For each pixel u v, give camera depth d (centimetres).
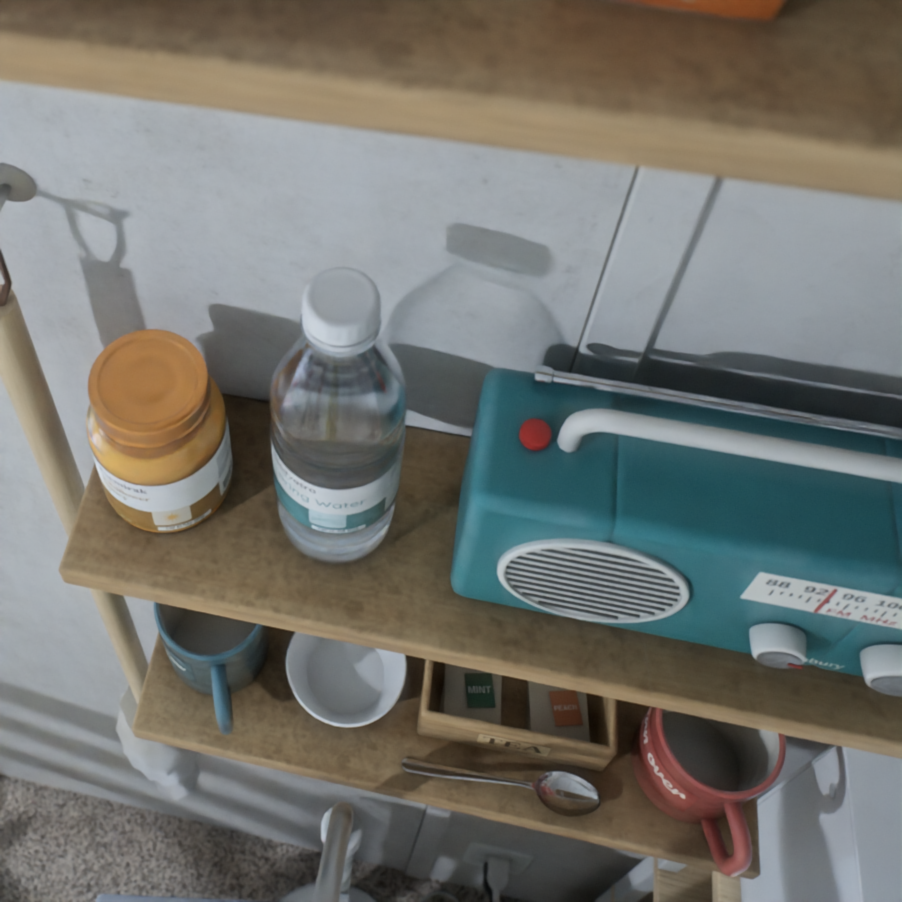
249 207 53.0
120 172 53.1
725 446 47.8
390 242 52.7
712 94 27.2
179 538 61.5
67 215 56.7
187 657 79.0
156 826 172.0
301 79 28.2
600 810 80.1
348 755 82.9
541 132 27.8
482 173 47.7
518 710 84.0
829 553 47.5
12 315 55.8
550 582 53.6
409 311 56.6
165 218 55.1
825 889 78.6
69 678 124.7
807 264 47.7
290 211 52.5
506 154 46.5
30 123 51.7
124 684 121.7
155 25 29.5
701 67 27.8
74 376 69.8
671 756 73.6
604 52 28.3
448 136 28.6
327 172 49.8
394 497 57.2
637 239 48.1
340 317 45.5
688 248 48.5
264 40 29.0
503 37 28.7
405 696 85.4
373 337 46.8
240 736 84.0
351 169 49.3
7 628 115.0
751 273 48.9
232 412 66.2
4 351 57.4
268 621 59.3
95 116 50.3
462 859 151.5
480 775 81.0
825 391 54.2
